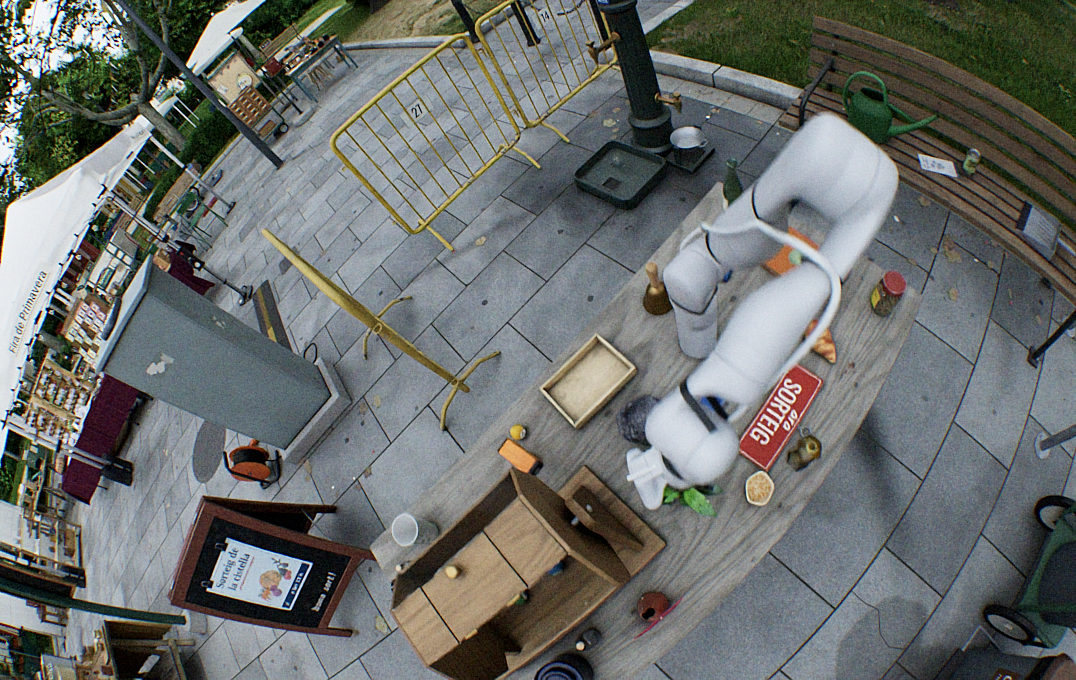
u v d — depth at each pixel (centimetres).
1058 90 95.7
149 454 335.2
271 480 231.9
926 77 100.5
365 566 181.6
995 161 90.2
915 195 151.2
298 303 311.8
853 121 130.7
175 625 210.3
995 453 89.7
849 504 115.9
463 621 51.4
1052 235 71.2
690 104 243.7
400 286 265.9
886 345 74.2
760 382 35.2
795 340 34.0
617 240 214.5
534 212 248.5
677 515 79.4
